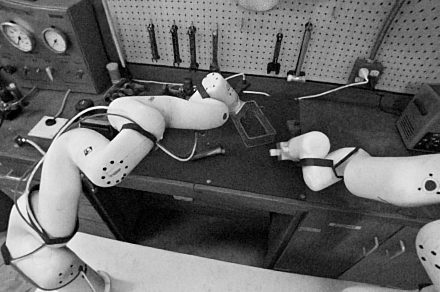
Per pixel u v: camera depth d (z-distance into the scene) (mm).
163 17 994
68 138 520
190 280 793
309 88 1111
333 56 983
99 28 1103
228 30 987
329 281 786
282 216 1160
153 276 799
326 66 1020
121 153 479
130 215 1476
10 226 543
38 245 549
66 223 516
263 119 1044
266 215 1484
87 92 1159
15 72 1143
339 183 824
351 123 1034
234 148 927
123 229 1384
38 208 501
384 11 827
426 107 841
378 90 1062
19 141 906
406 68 951
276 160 888
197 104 645
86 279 605
